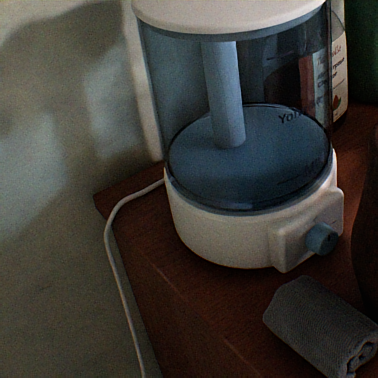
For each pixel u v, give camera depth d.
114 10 0.634
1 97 0.579
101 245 0.724
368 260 0.438
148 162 0.731
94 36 0.628
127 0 0.640
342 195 0.540
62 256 0.689
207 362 0.600
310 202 0.524
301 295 0.453
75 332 0.741
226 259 0.536
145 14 0.452
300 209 0.519
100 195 0.663
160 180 0.672
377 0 0.714
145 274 0.655
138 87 0.686
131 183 0.679
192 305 0.517
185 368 0.700
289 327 0.441
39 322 0.696
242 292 0.527
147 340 0.838
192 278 0.546
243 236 0.517
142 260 0.589
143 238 0.598
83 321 0.744
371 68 0.758
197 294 0.528
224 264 0.541
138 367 0.846
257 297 0.520
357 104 0.788
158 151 0.735
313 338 0.425
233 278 0.543
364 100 0.784
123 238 0.619
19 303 0.667
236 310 0.508
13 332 0.674
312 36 0.459
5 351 0.674
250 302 0.516
